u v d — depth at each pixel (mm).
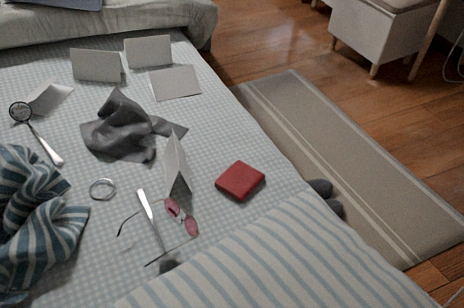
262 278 839
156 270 982
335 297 825
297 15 2969
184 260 1003
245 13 2959
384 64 2590
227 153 1256
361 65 2575
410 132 2173
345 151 2046
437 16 2176
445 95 2397
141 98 1412
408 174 1961
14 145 1045
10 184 992
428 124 2221
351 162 1996
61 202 996
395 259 1649
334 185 1892
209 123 1347
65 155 1221
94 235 1040
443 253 1690
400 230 1742
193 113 1377
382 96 2372
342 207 1763
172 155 1137
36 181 973
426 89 2430
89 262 991
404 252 1673
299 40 2747
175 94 1421
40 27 1506
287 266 861
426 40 2267
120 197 1123
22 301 926
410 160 2034
